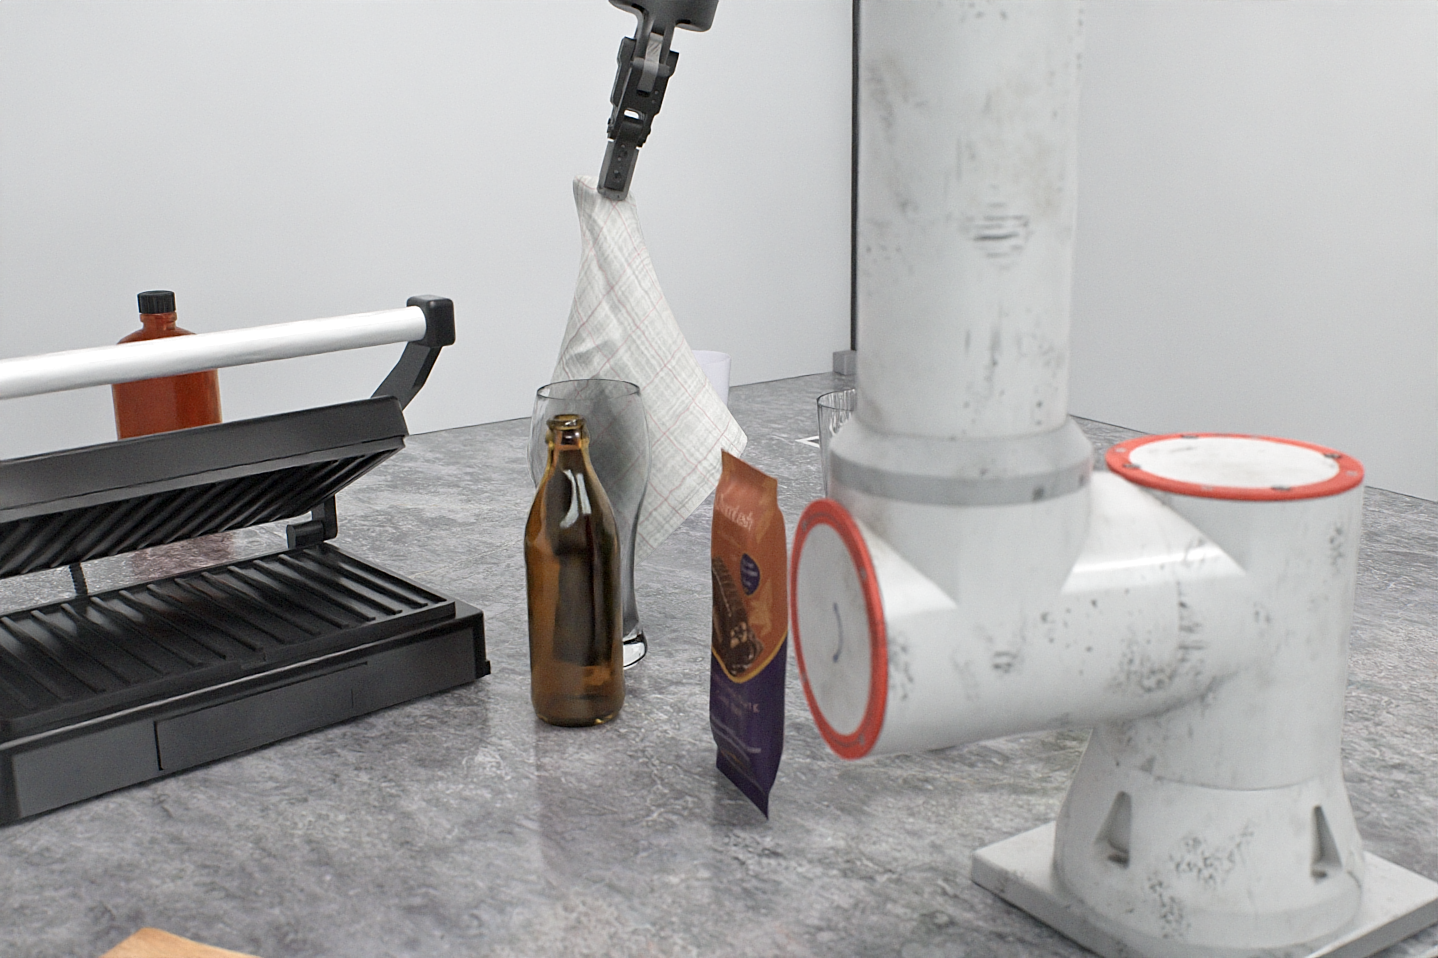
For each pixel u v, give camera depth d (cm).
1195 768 74.9
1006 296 65.9
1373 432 156.3
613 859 87.4
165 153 162.7
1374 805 92.4
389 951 78.8
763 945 78.9
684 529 146.8
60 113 156.5
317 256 173.7
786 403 197.6
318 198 172.4
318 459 105.9
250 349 98.9
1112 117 177.0
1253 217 163.8
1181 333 173.8
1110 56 175.9
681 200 197.6
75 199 158.9
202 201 165.7
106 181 160.1
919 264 66.1
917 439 67.8
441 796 95.1
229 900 83.8
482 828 91.1
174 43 161.0
